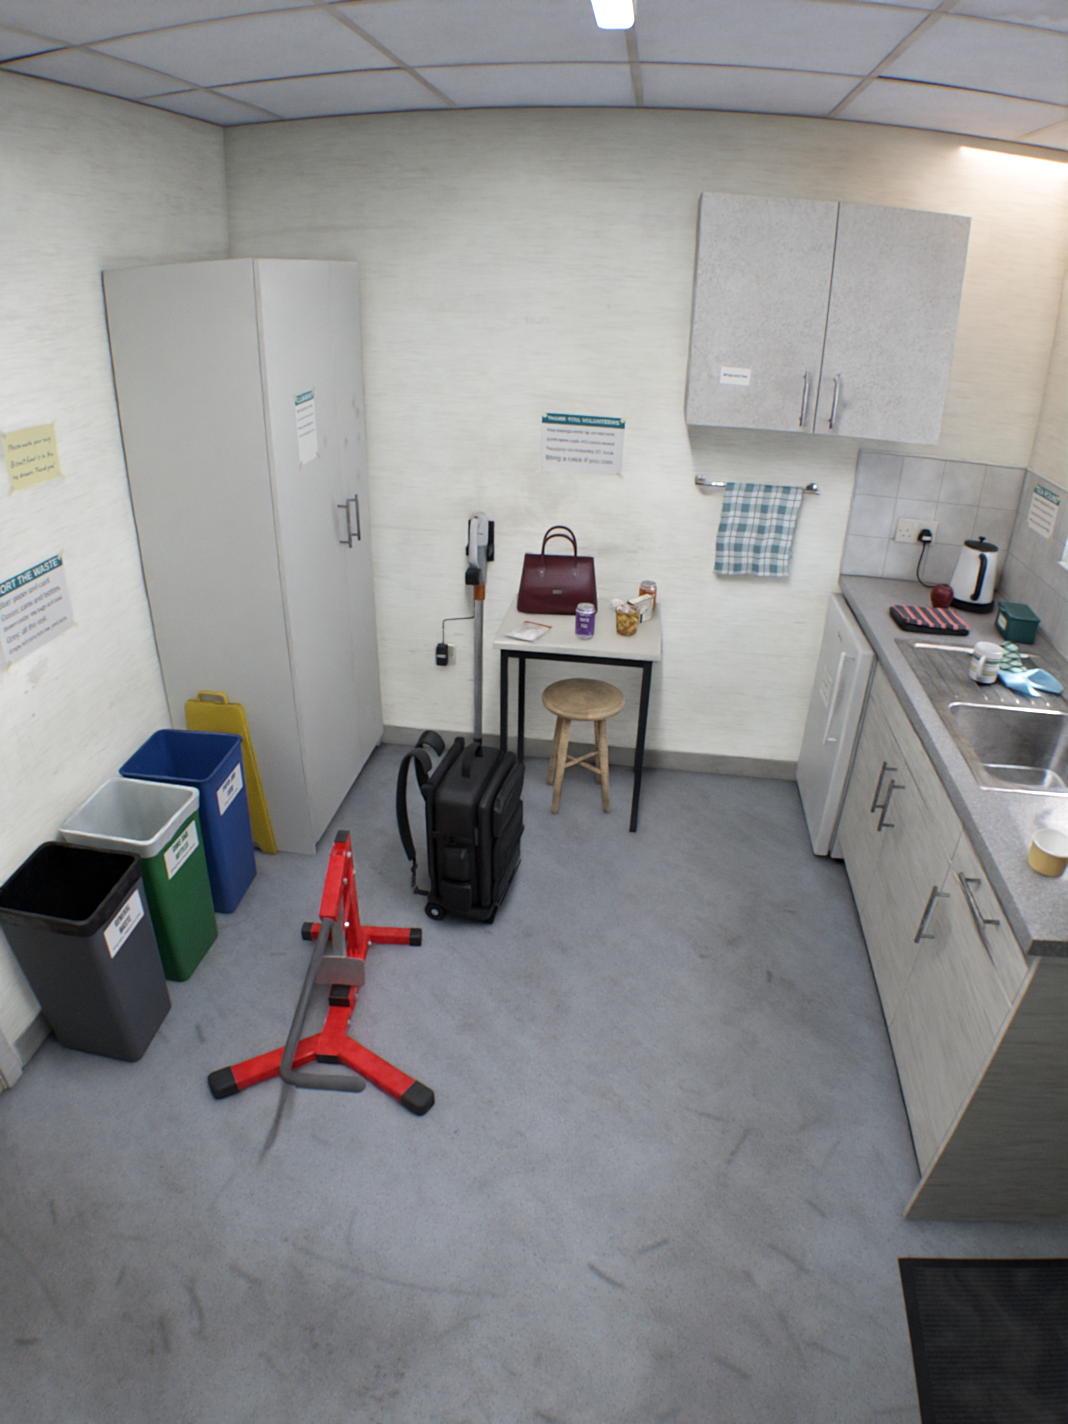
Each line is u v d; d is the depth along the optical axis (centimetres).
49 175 181.0
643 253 260.0
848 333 234.6
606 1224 176.6
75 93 182.2
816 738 305.5
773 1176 186.6
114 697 244.1
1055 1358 140.0
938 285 223.2
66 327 200.1
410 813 319.3
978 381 260.5
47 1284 154.6
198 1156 188.0
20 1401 131.2
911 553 291.6
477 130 248.5
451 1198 182.1
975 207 234.8
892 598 278.8
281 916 266.4
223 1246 167.9
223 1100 203.1
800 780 327.4
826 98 205.4
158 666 267.5
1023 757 212.3
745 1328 154.1
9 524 190.7
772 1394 141.3
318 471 261.5
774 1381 143.7
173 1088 205.2
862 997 237.4
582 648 276.9
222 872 257.4
